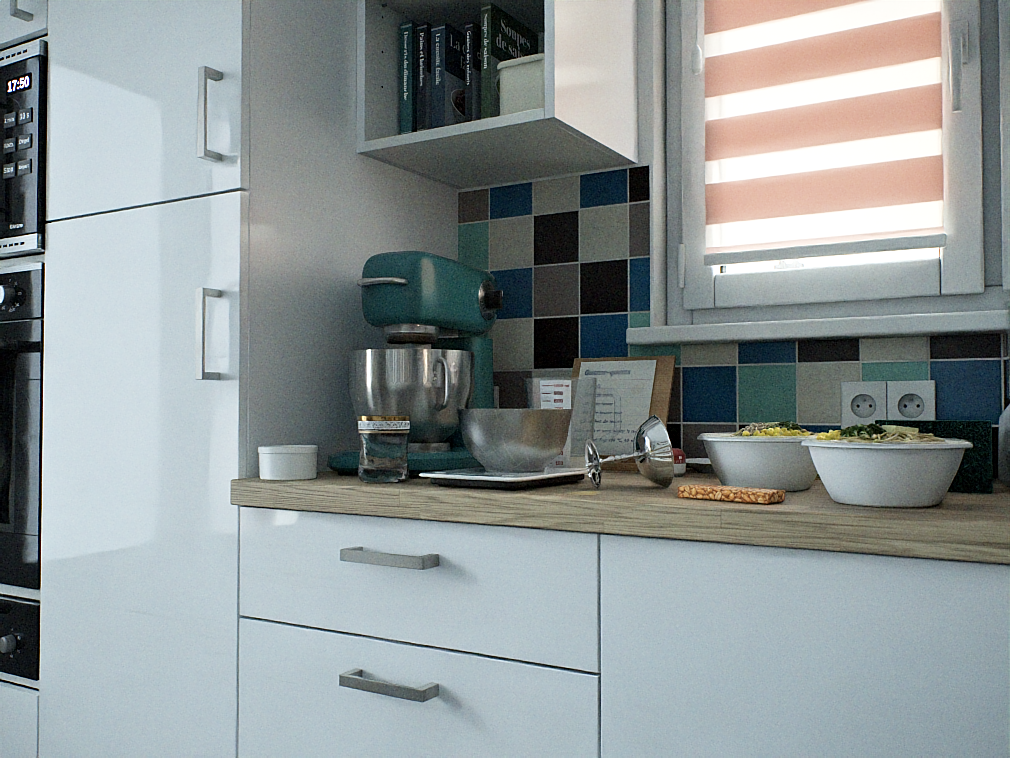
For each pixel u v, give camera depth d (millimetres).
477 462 1491
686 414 1675
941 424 1194
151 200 1538
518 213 1866
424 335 1506
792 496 1131
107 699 1567
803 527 965
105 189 1600
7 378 1733
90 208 1620
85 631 1601
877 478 988
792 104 1607
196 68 1489
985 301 1485
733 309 1696
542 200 1838
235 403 1426
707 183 1682
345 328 1632
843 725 959
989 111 1489
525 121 1483
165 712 1492
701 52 1716
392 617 1262
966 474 1178
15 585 1706
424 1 1691
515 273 1866
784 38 1617
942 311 1517
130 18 1576
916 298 1538
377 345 1707
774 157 1621
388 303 1472
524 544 1159
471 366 1512
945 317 1401
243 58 1440
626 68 1698
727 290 1680
